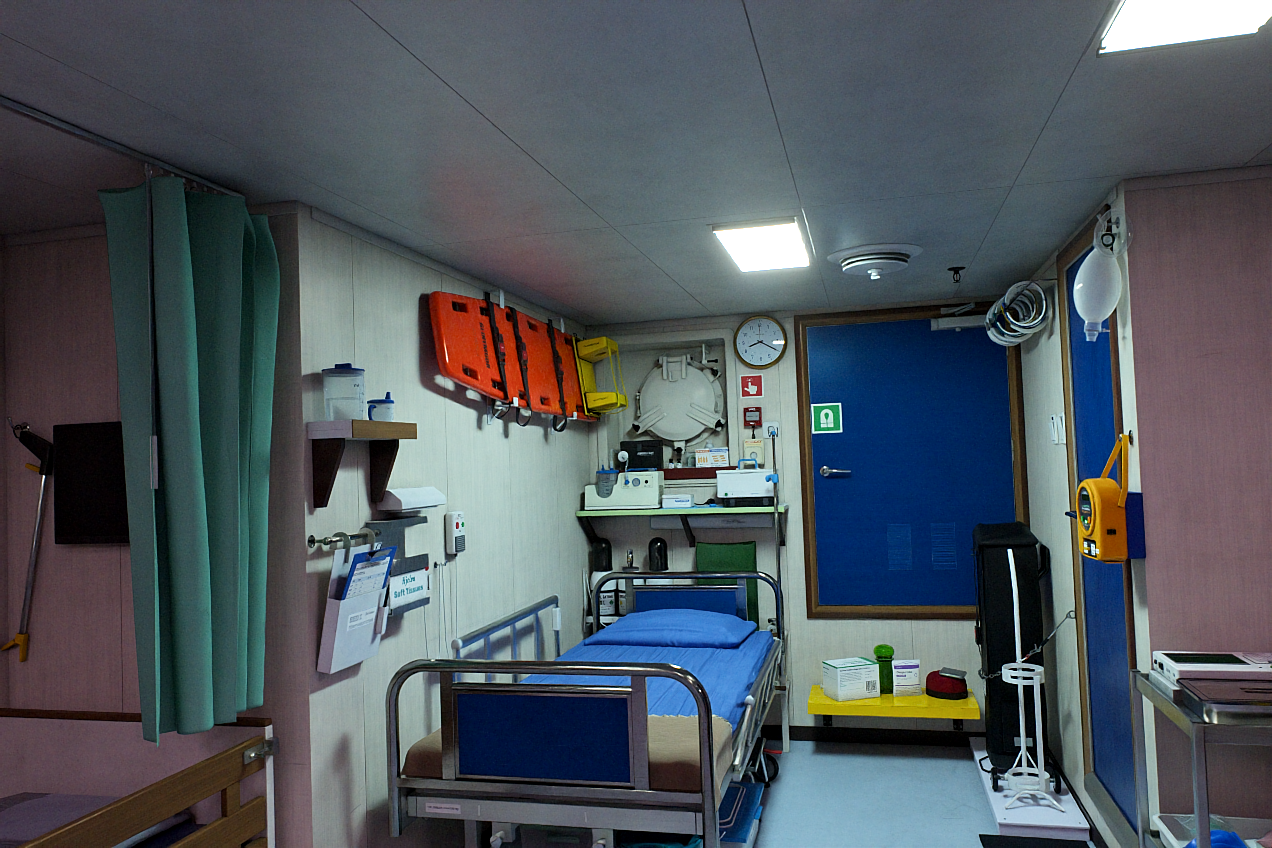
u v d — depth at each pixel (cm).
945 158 237.7
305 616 249.0
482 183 244.2
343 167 227.1
